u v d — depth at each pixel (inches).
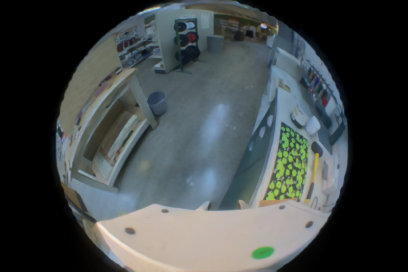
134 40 75.18
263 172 15.00
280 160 15.08
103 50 16.72
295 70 35.53
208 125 59.69
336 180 6.68
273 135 17.05
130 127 48.81
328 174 10.92
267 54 124.08
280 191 13.10
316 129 14.04
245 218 2.59
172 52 70.31
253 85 75.16
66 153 15.57
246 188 21.67
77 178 17.53
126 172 49.59
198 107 64.80
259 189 13.61
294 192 12.65
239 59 96.77
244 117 61.83
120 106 52.49
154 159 52.62
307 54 21.87
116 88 25.70
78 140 17.40
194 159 52.55
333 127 14.83
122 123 48.82
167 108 65.19
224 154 53.29
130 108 54.77
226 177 48.98
